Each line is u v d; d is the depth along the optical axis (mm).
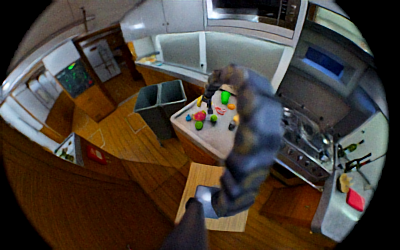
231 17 421
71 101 2881
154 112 1064
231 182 146
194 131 716
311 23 199
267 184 1142
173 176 1352
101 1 283
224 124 736
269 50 560
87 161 713
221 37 735
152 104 1510
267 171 125
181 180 1313
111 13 644
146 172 1395
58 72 870
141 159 1529
